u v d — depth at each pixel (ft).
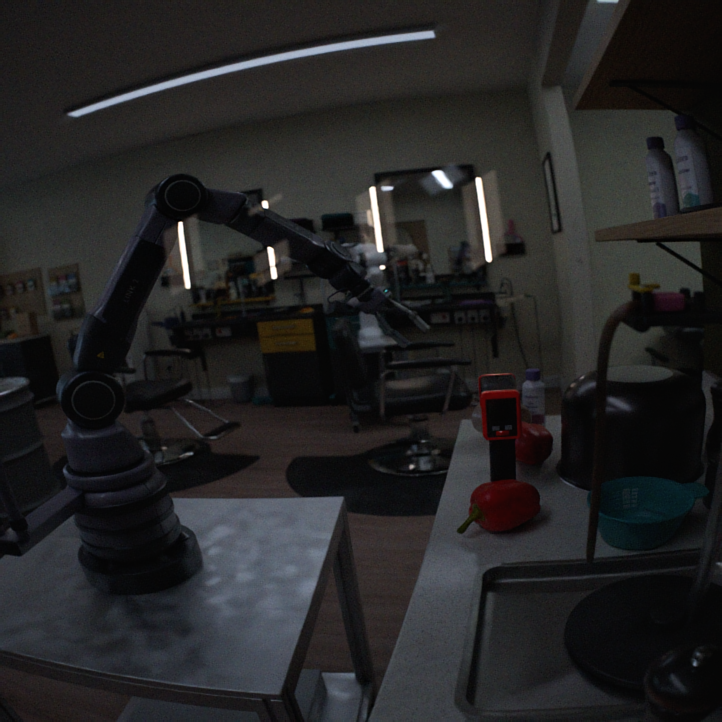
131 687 1.776
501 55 9.942
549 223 13.383
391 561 6.598
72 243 16.654
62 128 11.517
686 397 2.209
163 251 2.548
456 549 2.052
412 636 1.515
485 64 10.566
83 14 6.006
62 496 2.326
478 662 1.326
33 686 3.964
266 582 2.536
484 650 1.382
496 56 10.013
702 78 2.164
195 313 16.171
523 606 1.582
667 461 2.212
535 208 13.389
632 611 1.375
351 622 3.689
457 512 2.384
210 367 16.471
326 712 3.410
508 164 13.262
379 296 3.101
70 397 2.336
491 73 11.229
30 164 14.235
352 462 10.276
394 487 8.925
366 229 14.471
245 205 2.746
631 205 12.774
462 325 14.533
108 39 7.131
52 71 7.869
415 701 1.202
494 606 1.609
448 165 13.613
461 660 1.272
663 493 1.997
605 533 1.860
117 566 2.445
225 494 9.209
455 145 13.438
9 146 11.830
